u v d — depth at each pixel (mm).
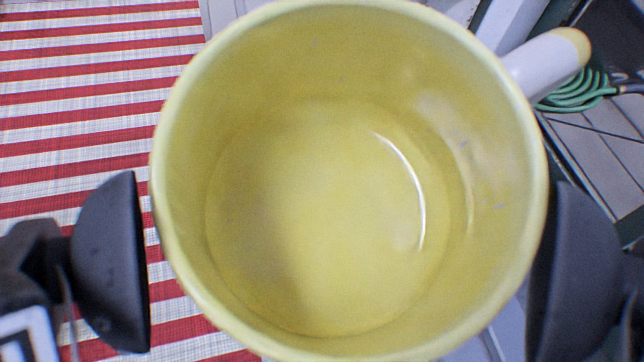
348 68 138
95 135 294
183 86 93
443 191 159
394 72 131
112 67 330
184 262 86
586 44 106
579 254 72
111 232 76
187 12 374
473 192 128
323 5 100
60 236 94
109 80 323
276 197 164
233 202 163
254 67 119
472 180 129
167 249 86
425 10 99
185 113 99
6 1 364
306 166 167
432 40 105
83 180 273
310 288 157
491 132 109
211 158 144
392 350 89
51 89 313
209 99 111
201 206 143
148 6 374
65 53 334
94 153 285
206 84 103
